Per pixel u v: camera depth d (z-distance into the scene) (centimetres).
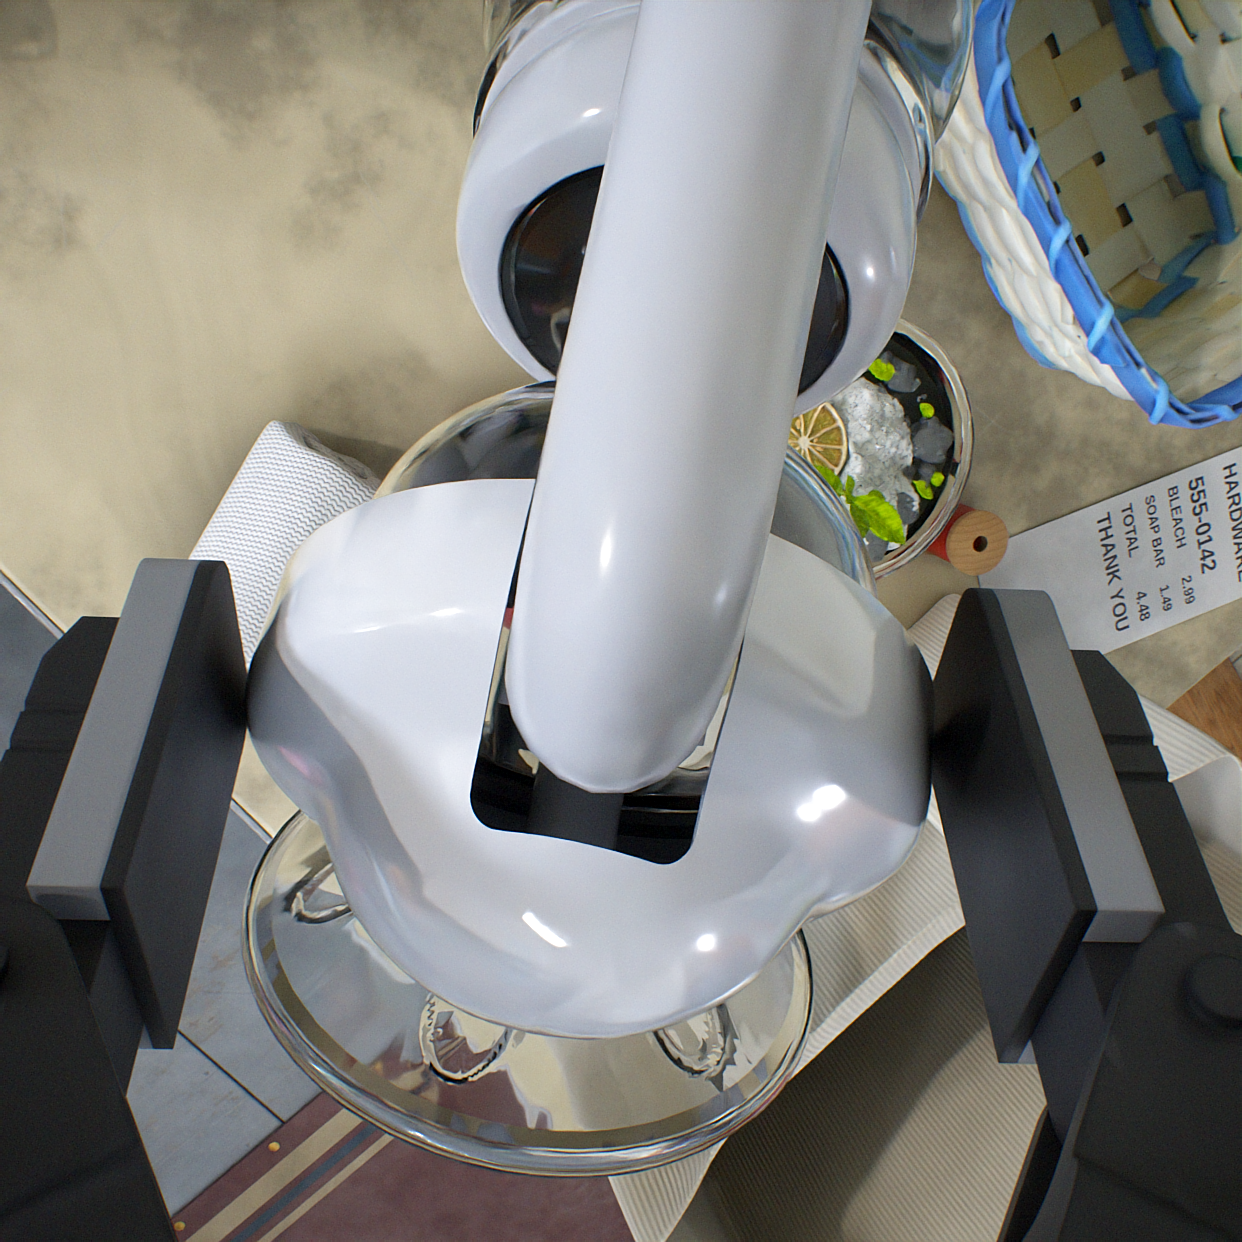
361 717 11.5
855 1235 53.2
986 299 59.8
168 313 51.8
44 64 48.5
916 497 47.9
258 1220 166.6
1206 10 53.6
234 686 12.8
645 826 16.0
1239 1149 8.5
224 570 12.3
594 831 12.7
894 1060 58.5
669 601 8.9
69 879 9.5
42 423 51.8
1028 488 62.9
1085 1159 8.4
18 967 8.9
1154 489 64.5
